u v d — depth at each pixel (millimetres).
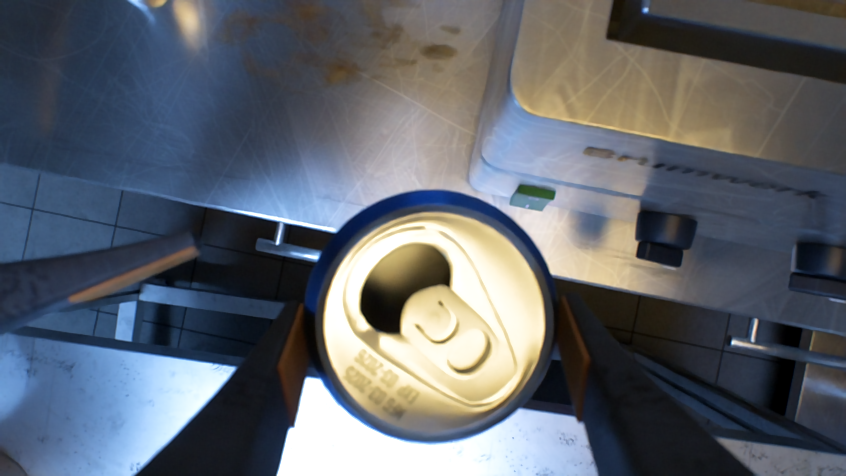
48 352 631
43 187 1399
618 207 367
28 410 631
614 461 111
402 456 615
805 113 187
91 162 472
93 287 122
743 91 188
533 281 141
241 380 124
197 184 469
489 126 258
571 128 197
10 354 633
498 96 222
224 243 1380
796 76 187
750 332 566
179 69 470
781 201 247
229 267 1379
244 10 468
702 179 235
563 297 150
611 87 189
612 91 189
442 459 613
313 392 619
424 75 462
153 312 1386
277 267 1375
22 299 117
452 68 461
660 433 105
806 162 187
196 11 470
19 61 476
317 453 618
